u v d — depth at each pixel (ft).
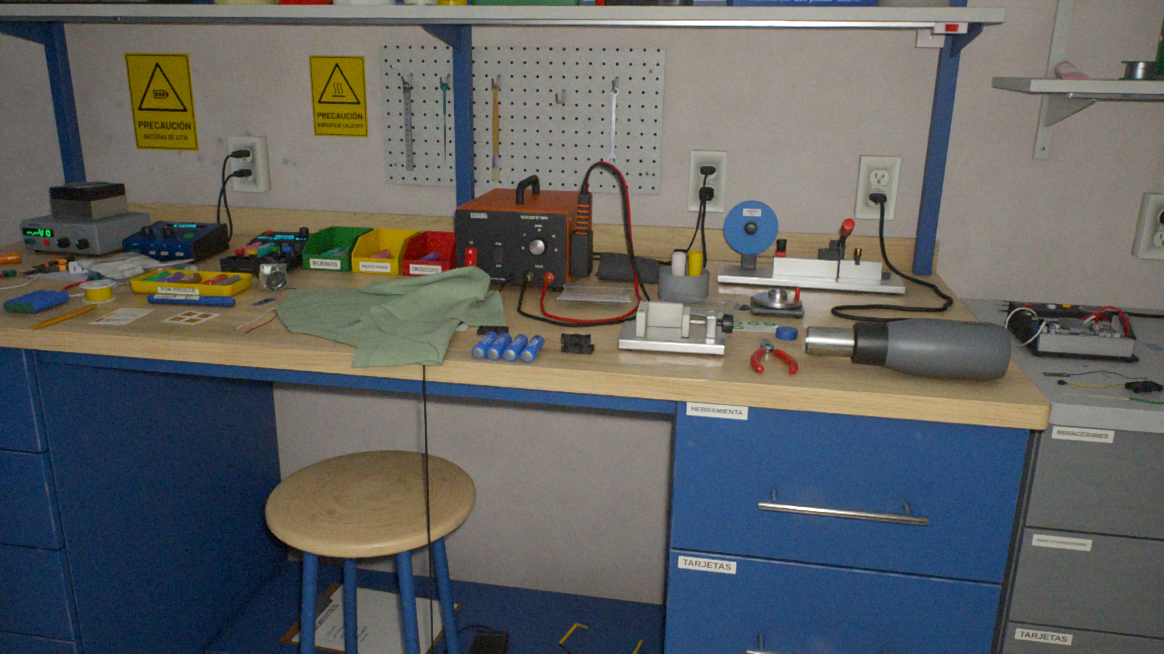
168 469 5.406
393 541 4.121
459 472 4.795
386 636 6.049
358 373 3.834
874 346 3.567
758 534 3.801
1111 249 5.329
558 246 4.734
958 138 5.312
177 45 6.053
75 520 4.652
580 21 4.652
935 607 3.746
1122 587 4.068
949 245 5.494
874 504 3.667
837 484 3.672
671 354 3.855
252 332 4.079
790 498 3.728
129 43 6.113
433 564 6.864
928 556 3.687
